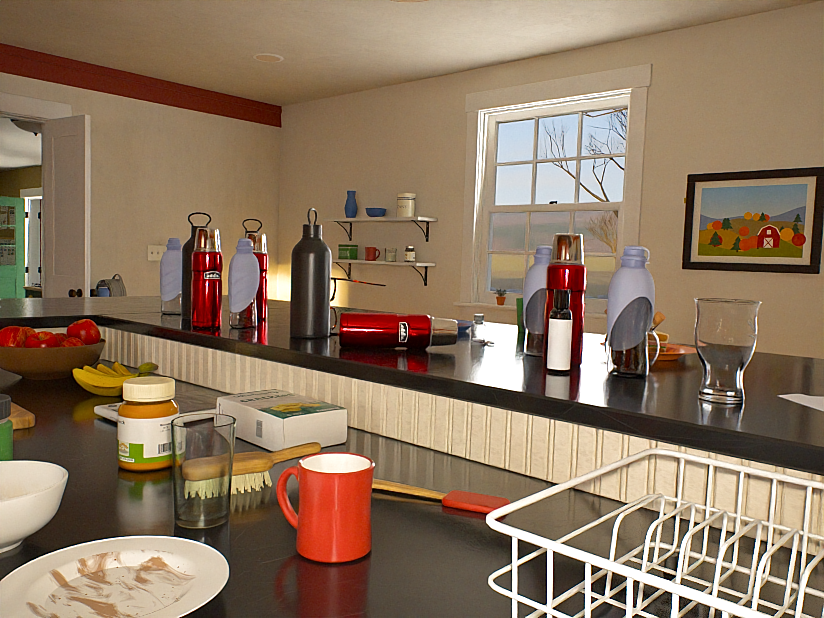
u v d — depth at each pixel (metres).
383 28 3.775
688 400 1.027
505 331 1.934
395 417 1.250
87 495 0.923
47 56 4.526
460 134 4.607
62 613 0.617
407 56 4.283
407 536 0.822
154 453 1.027
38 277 9.949
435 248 4.776
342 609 0.648
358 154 5.261
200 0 3.457
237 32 3.936
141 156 5.030
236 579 0.701
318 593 0.677
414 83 4.866
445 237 4.715
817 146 3.225
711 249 3.539
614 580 0.728
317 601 0.662
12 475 0.829
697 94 3.579
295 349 1.425
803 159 3.265
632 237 3.810
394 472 1.064
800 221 3.268
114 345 1.983
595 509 0.935
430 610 0.652
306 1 3.415
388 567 0.739
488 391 1.086
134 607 0.631
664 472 0.923
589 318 3.997
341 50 4.207
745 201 3.426
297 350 1.411
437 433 1.185
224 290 5.602
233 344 1.551
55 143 4.497
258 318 2.011
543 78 4.177
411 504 0.929
